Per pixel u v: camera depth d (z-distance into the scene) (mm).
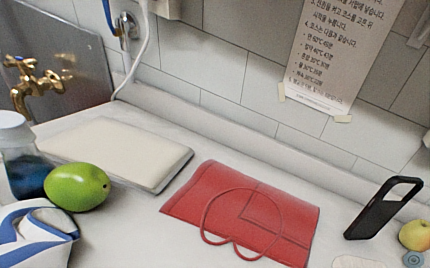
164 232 346
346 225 488
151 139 456
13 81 578
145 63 499
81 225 316
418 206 518
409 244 473
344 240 453
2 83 644
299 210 449
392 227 533
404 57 369
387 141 461
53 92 612
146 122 530
